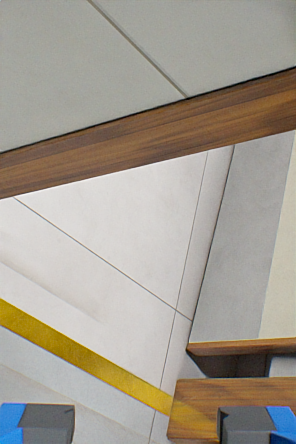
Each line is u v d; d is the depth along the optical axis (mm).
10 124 705
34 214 1470
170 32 554
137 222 1710
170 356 1701
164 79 602
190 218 1874
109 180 1665
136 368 1605
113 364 1551
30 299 1417
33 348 1398
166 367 1682
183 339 1751
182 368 1726
